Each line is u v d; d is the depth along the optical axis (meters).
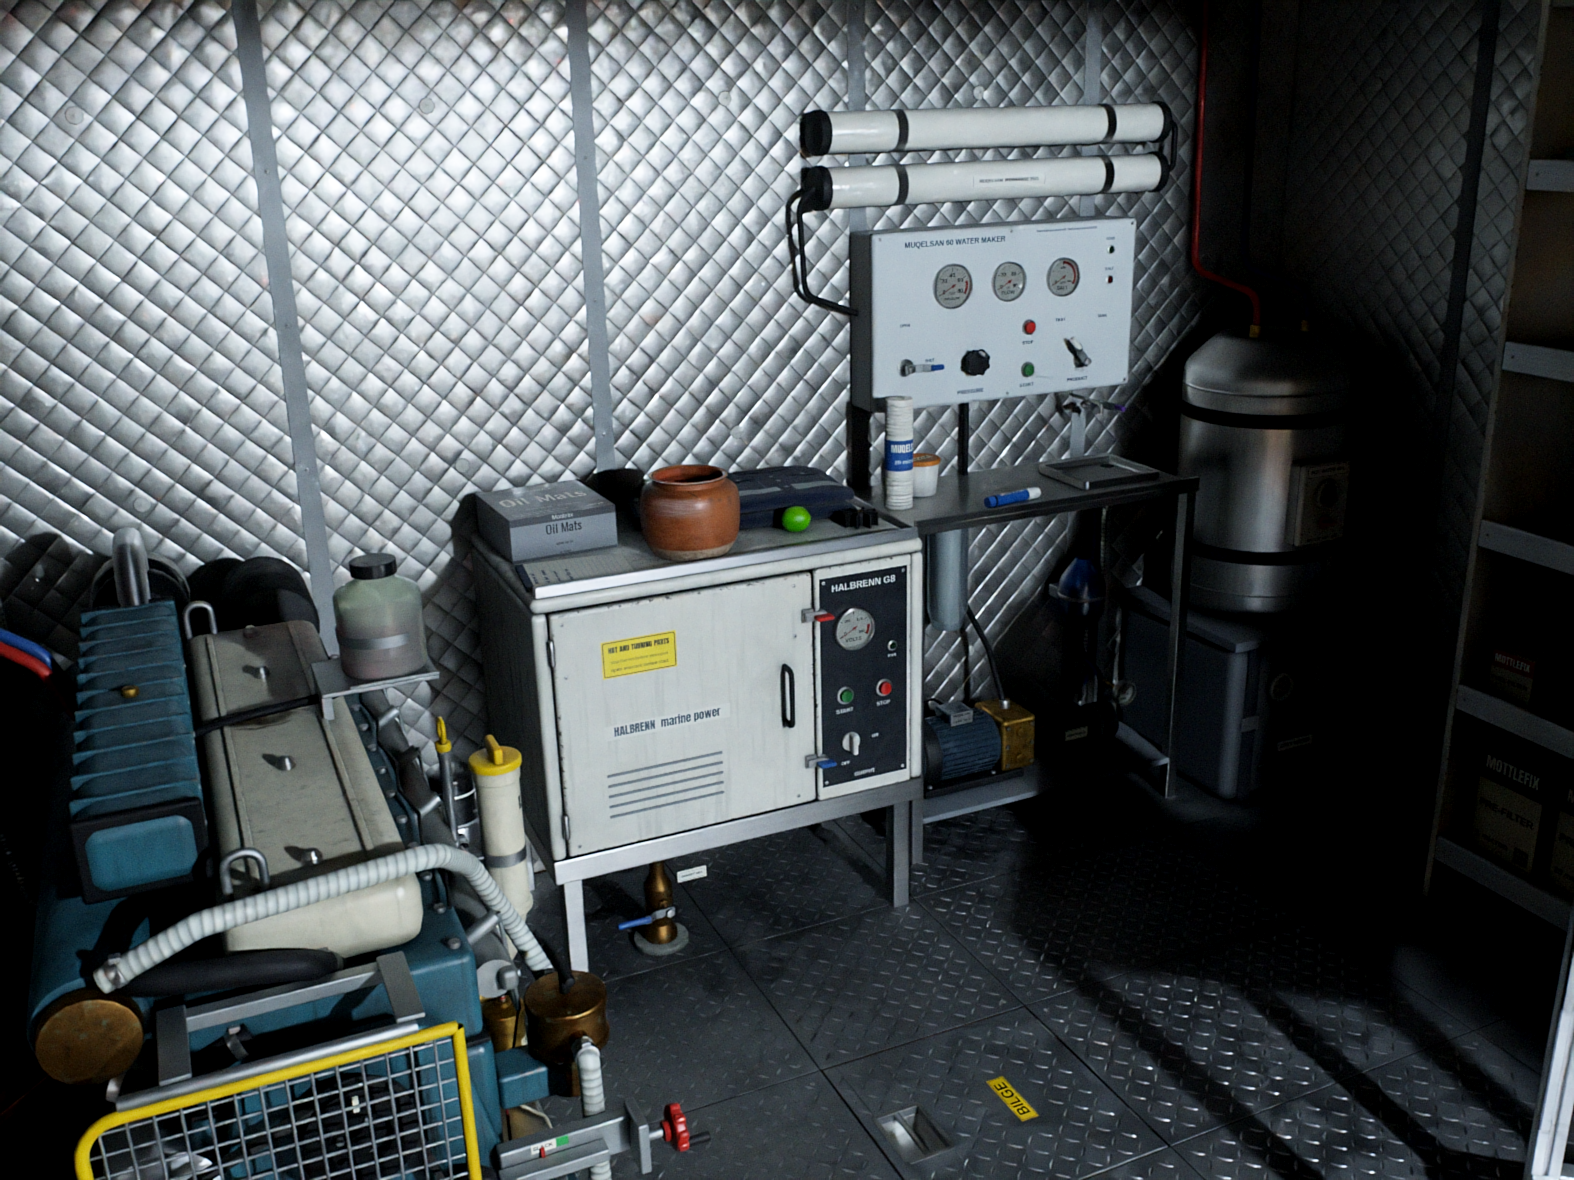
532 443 3.051
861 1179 2.374
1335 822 3.493
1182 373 3.724
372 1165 1.552
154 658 2.010
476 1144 1.552
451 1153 1.653
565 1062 1.757
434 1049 1.500
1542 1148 2.135
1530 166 2.643
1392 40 3.315
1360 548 3.653
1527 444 2.863
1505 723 2.889
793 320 3.221
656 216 3.021
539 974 1.866
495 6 2.768
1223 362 3.425
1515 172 3.075
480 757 1.950
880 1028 2.760
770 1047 2.714
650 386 3.124
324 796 1.811
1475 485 3.298
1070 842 3.433
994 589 3.670
